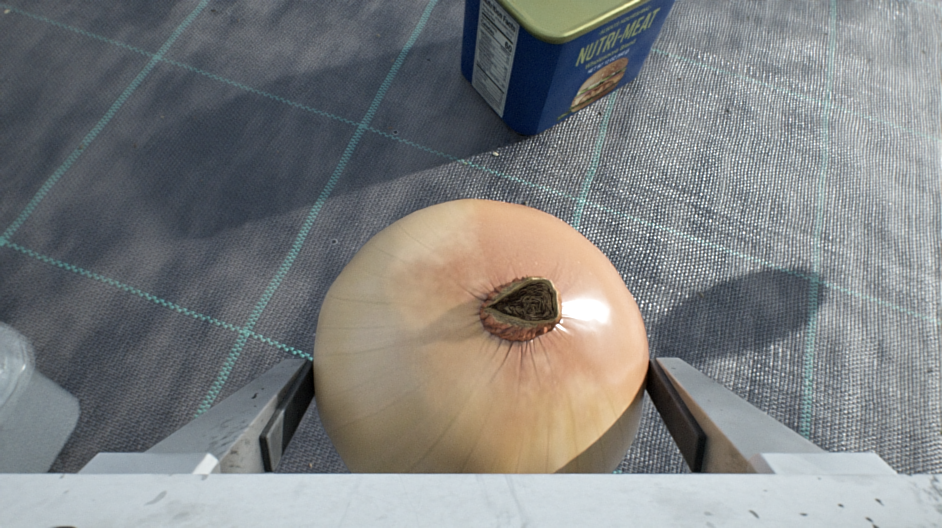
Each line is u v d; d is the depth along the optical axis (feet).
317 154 1.107
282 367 0.433
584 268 0.416
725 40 1.346
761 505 0.205
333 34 1.250
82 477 0.225
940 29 1.430
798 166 1.194
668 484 0.216
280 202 1.054
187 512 0.205
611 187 1.131
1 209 1.000
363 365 0.377
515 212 0.447
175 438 0.324
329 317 0.415
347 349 0.387
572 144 1.171
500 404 0.358
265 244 1.013
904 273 1.099
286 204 1.053
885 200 1.173
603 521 0.198
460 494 0.212
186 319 0.940
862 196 1.173
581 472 0.381
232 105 1.141
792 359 1.000
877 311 1.058
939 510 0.201
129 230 1.003
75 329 0.918
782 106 1.266
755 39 1.356
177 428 0.865
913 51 1.385
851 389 0.984
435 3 1.320
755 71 1.308
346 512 0.204
